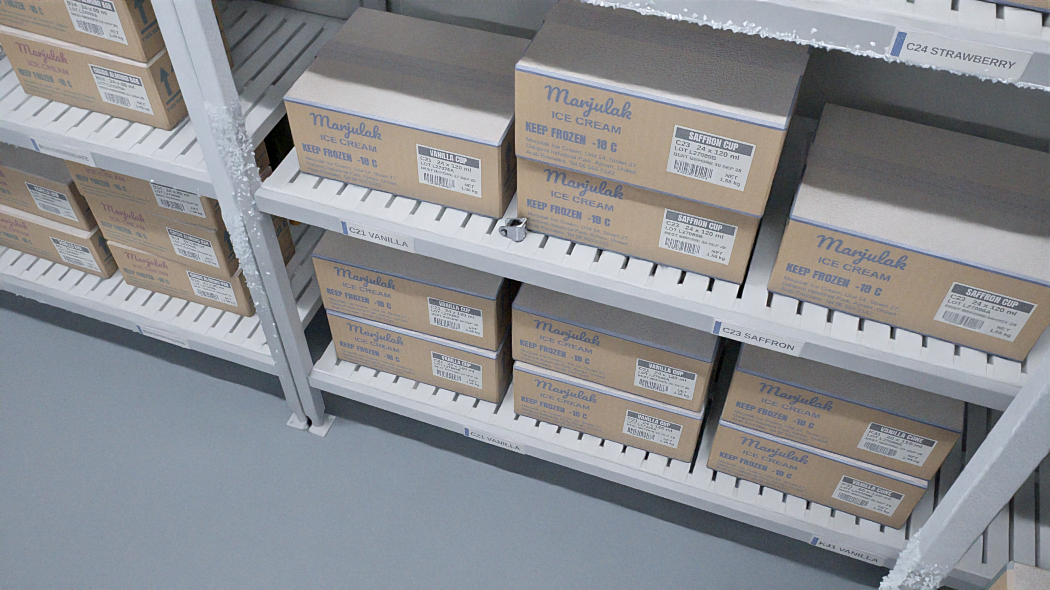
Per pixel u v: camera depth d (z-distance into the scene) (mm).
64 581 1719
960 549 881
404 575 1727
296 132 1388
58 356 2068
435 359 1694
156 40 1434
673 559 1748
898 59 904
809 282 1245
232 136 1335
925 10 891
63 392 2003
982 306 1162
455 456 1897
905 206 1188
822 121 1303
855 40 907
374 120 1316
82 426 1945
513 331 1560
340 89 1353
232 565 1740
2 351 2078
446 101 1334
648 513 1812
